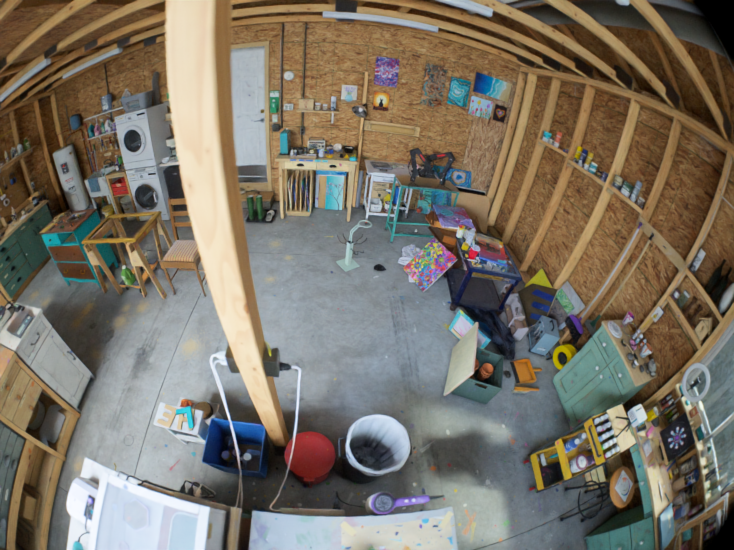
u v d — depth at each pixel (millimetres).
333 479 1523
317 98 3235
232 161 500
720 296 529
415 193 4170
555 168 2552
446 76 2915
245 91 3207
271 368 921
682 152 748
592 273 2082
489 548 1073
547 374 2120
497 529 1170
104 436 1454
